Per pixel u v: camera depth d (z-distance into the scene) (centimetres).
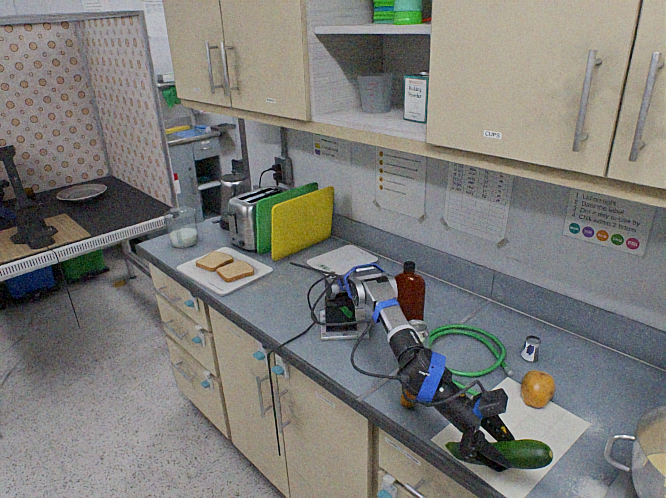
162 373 262.3
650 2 71.9
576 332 133.3
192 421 230.0
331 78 139.3
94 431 225.7
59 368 268.3
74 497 193.6
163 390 250.1
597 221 121.4
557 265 133.7
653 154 78.5
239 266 172.2
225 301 156.1
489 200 142.5
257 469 204.2
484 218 145.7
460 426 85.1
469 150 103.7
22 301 334.2
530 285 139.4
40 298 338.7
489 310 146.2
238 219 183.9
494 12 89.9
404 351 89.1
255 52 146.1
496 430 88.5
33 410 239.0
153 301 330.3
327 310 135.7
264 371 153.2
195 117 429.3
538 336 133.7
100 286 351.6
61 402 243.8
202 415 233.4
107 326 304.7
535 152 93.2
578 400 111.2
